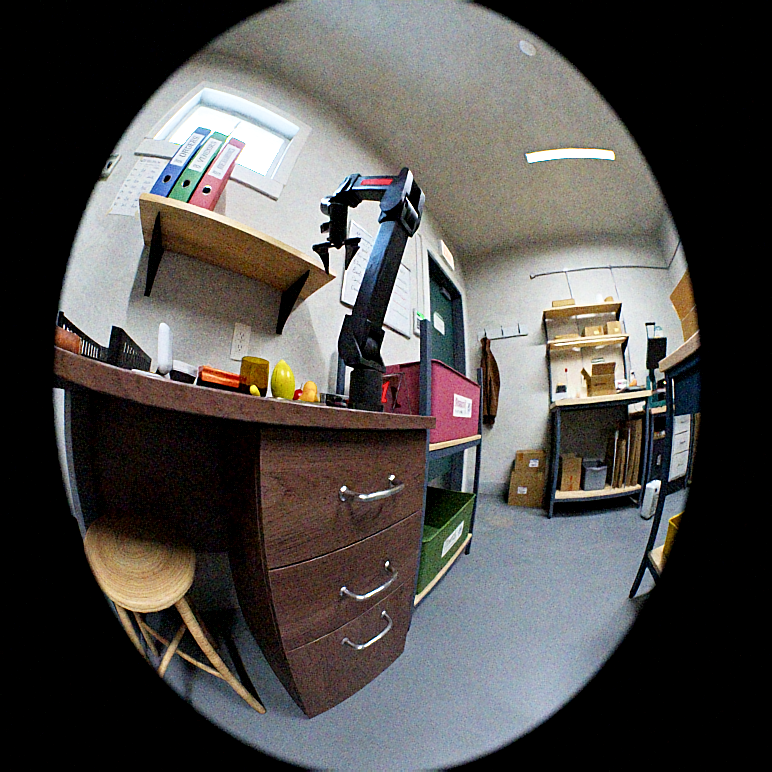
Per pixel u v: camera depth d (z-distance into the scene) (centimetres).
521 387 213.8
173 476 35.0
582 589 37.7
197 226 38.3
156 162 22.4
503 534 124.2
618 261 108.6
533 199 146.6
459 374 90.8
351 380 38.5
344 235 58.8
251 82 43.7
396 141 132.0
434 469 202.6
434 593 78.8
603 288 133.6
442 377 77.1
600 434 133.5
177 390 14.3
